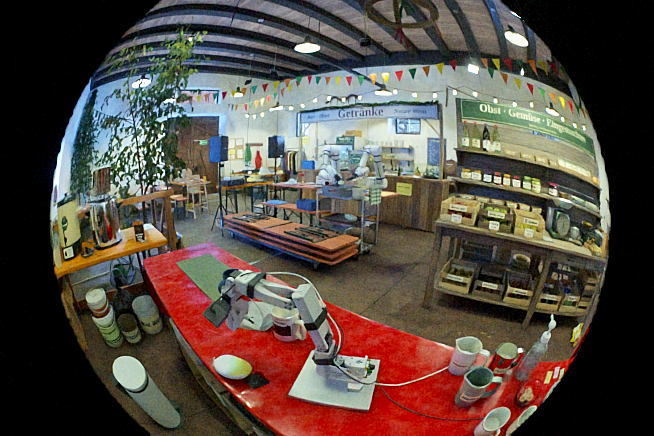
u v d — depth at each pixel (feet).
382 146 22.404
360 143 23.460
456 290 6.485
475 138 6.804
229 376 1.586
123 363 2.030
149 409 1.757
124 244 4.404
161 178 7.428
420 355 1.994
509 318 5.616
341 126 25.549
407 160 22.051
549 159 5.385
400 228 15.376
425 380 1.658
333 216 11.522
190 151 24.334
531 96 12.663
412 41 16.182
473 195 7.176
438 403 1.356
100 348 2.936
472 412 1.121
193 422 2.505
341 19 13.520
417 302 7.286
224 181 14.049
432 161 20.504
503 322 5.515
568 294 4.061
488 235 5.389
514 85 13.541
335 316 2.708
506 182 6.245
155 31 5.137
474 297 6.057
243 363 1.739
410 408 1.370
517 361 1.391
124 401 1.702
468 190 7.758
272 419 1.281
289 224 11.528
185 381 3.592
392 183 15.463
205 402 3.195
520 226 5.141
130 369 2.007
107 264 7.900
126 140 16.159
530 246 4.724
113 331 3.541
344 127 25.364
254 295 1.614
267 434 1.740
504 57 11.916
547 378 0.933
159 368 3.650
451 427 1.041
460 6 7.745
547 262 4.333
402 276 9.093
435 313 6.605
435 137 19.907
